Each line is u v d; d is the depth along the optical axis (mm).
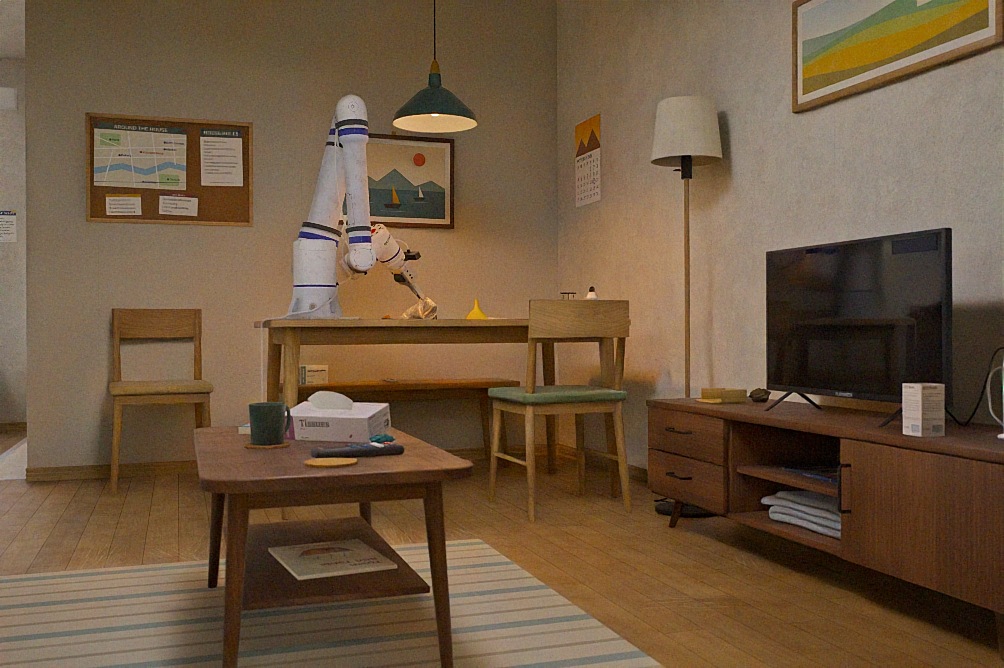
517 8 5034
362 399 4528
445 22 4908
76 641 2055
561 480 4236
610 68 4478
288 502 1766
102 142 4375
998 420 2198
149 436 4449
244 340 4587
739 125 3454
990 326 2392
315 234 3688
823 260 2660
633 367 4267
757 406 2946
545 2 5085
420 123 4076
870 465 2210
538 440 5069
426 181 4856
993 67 2379
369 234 3650
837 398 2948
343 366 4739
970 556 1932
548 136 5090
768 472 2691
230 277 4566
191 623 2177
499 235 5001
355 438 2181
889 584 2498
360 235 3626
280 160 4642
